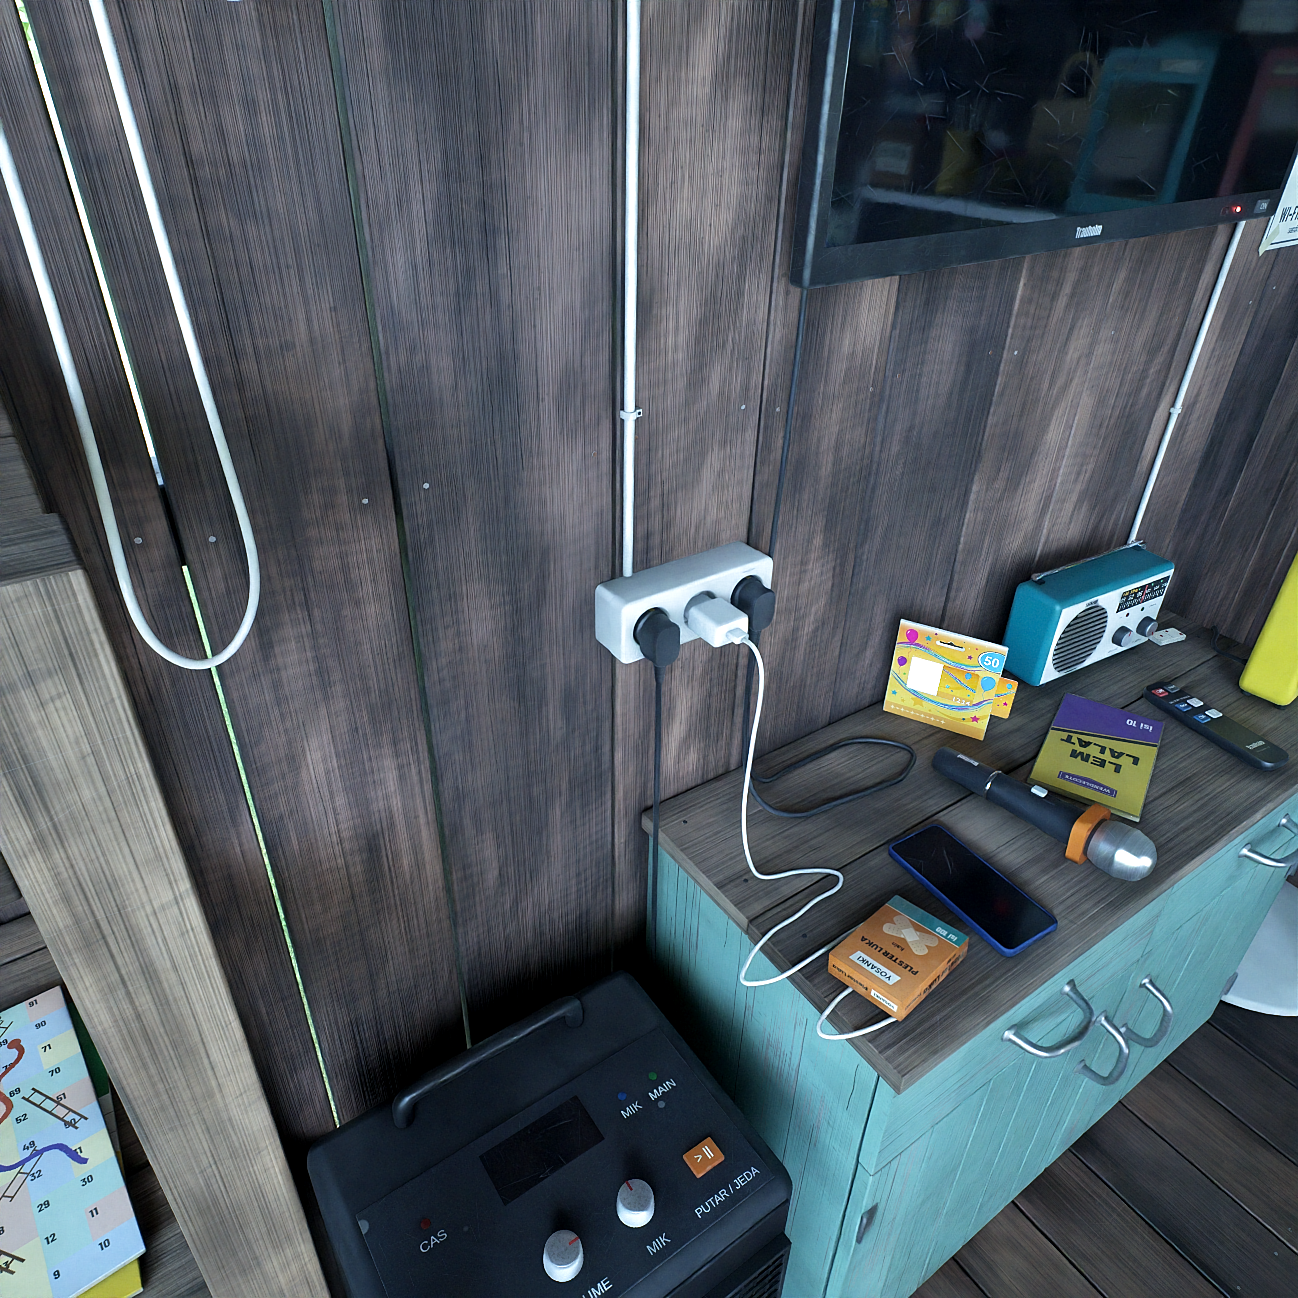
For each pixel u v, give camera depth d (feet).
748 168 2.412
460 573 2.469
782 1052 3.119
